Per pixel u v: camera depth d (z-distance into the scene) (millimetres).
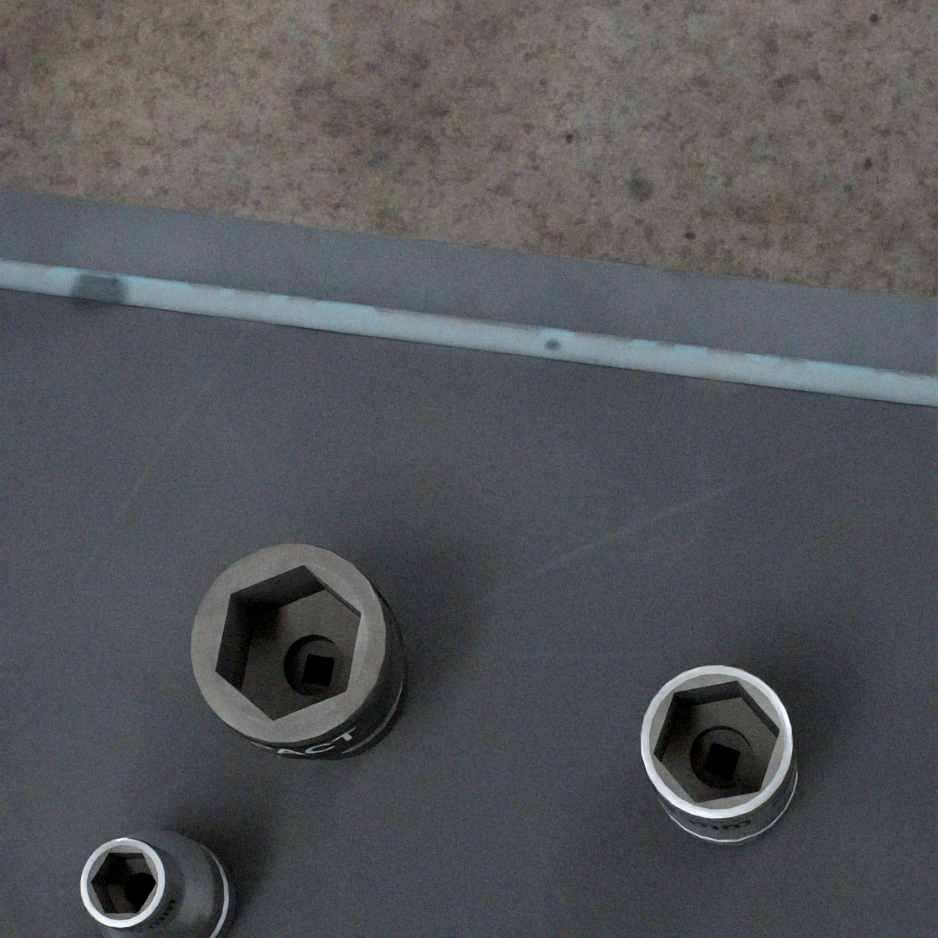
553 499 486
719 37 1565
